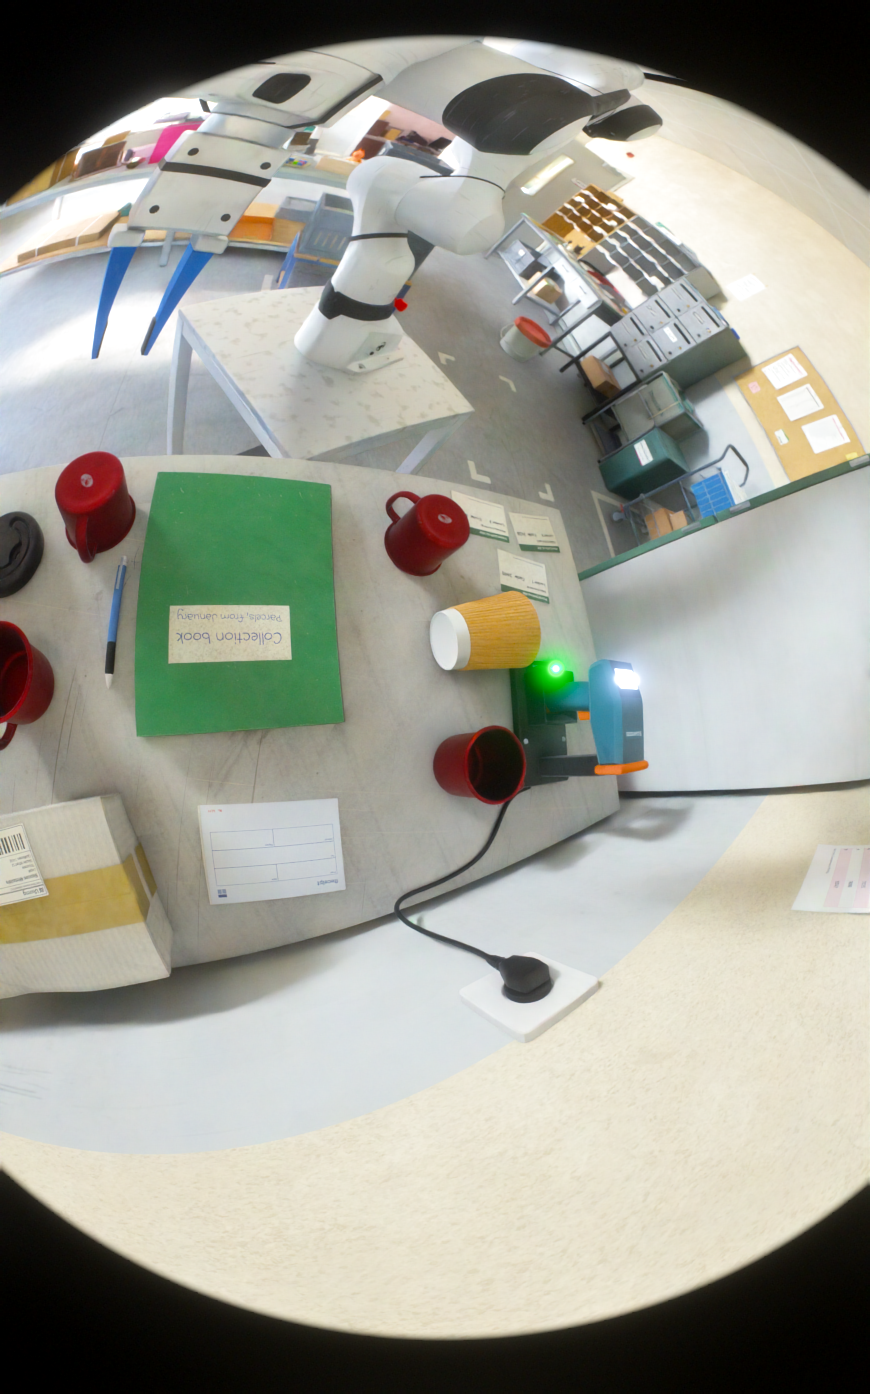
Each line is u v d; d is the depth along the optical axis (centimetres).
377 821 44.7
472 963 32.5
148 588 33.5
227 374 44.1
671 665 67.8
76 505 24.5
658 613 68.8
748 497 201.6
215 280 117.7
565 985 24.8
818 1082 6.5
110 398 93.5
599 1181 7.3
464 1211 6.8
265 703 38.8
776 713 51.2
